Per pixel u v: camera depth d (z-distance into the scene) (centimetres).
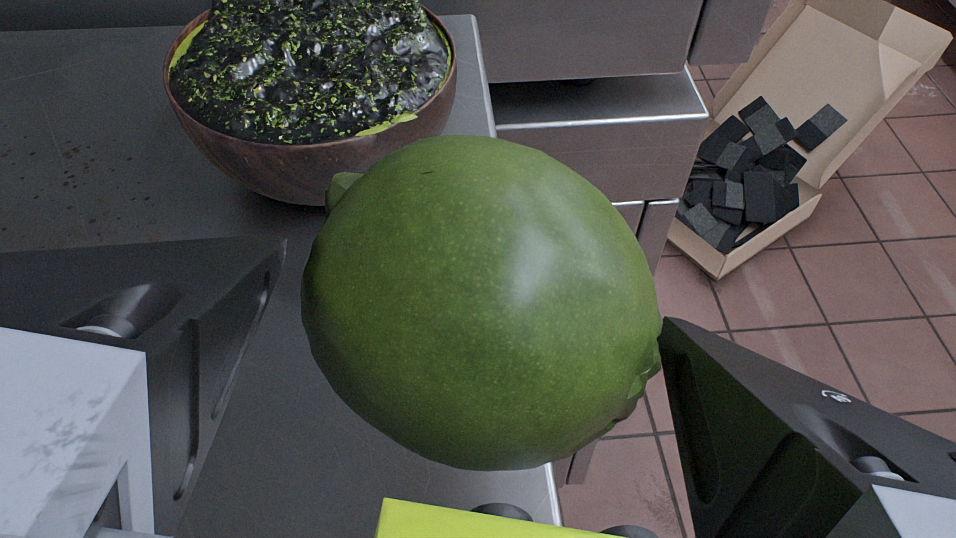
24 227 28.1
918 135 170.8
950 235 150.3
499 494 21.4
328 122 23.9
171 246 10.7
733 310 137.0
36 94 33.4
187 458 9.2
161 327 7.5
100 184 29.7
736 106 159.3
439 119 26.2
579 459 96.0
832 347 131.8
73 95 33.4
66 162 30.5
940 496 7.9
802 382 11.2
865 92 144.7
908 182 160.3
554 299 10.7
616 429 120.7
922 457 9.0
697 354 12.0
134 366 6.3
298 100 24.6
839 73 147.9
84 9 38.5
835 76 148.3
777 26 151.2
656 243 59.9
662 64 45.0
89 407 5.9
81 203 29.0
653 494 113.5
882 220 152.7
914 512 7.2
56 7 38.2
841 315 136.5
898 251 147.2
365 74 25.3
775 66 155.5
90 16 38.8
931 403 124.6
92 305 7.7
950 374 128.4
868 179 160.8
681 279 141.8
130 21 39.2
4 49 35.7
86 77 34.3
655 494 113.5
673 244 146.8
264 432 22.6
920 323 135.6
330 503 21.1
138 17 39.1
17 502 5.1
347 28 26.8
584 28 42.4
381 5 27.9
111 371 6.2
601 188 53.6
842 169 162.9
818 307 137.9
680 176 53.4
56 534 5.4
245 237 12.3
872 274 143.1
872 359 130.3
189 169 30.3
